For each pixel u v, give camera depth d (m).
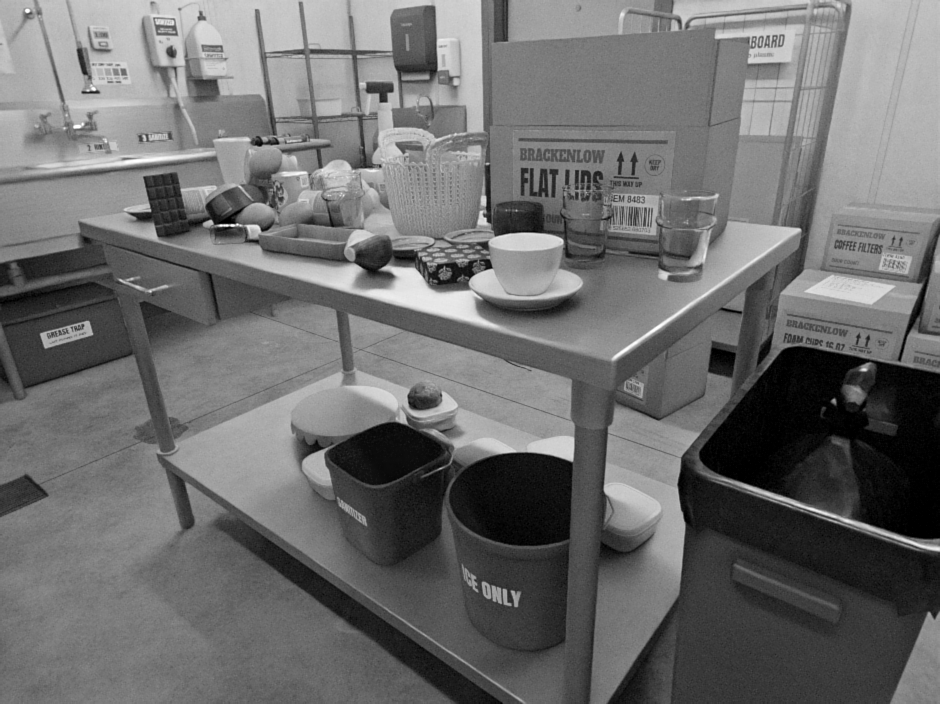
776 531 0.718
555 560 0.983
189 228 1.331
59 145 2.974
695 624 0.856
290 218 1.192
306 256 1.077
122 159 3.123
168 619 1.503
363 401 1.806
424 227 1.138
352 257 0.939
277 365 2.881
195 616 1.509
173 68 3.284
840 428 0.867
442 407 1.774
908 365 1.023
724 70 0.904
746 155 2.746
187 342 3.180
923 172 2.476
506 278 0.788
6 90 2.820
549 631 1.067
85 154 3.067
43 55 2.895
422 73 3.811
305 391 2.048
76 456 2.198
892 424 1.061
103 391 2.678
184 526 1.807
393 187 1.132
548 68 0.973
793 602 0.728
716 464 0.896
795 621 0.756
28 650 1.430
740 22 2.707
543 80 0.983
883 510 0.848
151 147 3.296
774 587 0.737
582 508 0.782
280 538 1.382
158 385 1.645
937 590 0.641
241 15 3.564
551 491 1.219
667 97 0.899
